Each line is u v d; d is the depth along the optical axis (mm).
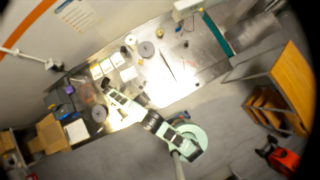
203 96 1763
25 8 383
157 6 896
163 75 990
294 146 1480
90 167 1947
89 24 740
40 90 1117
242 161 1630
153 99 992
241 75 1695
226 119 1703
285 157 1075
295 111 730
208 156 1713
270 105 1193
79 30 739
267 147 1576
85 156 1965
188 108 1784
